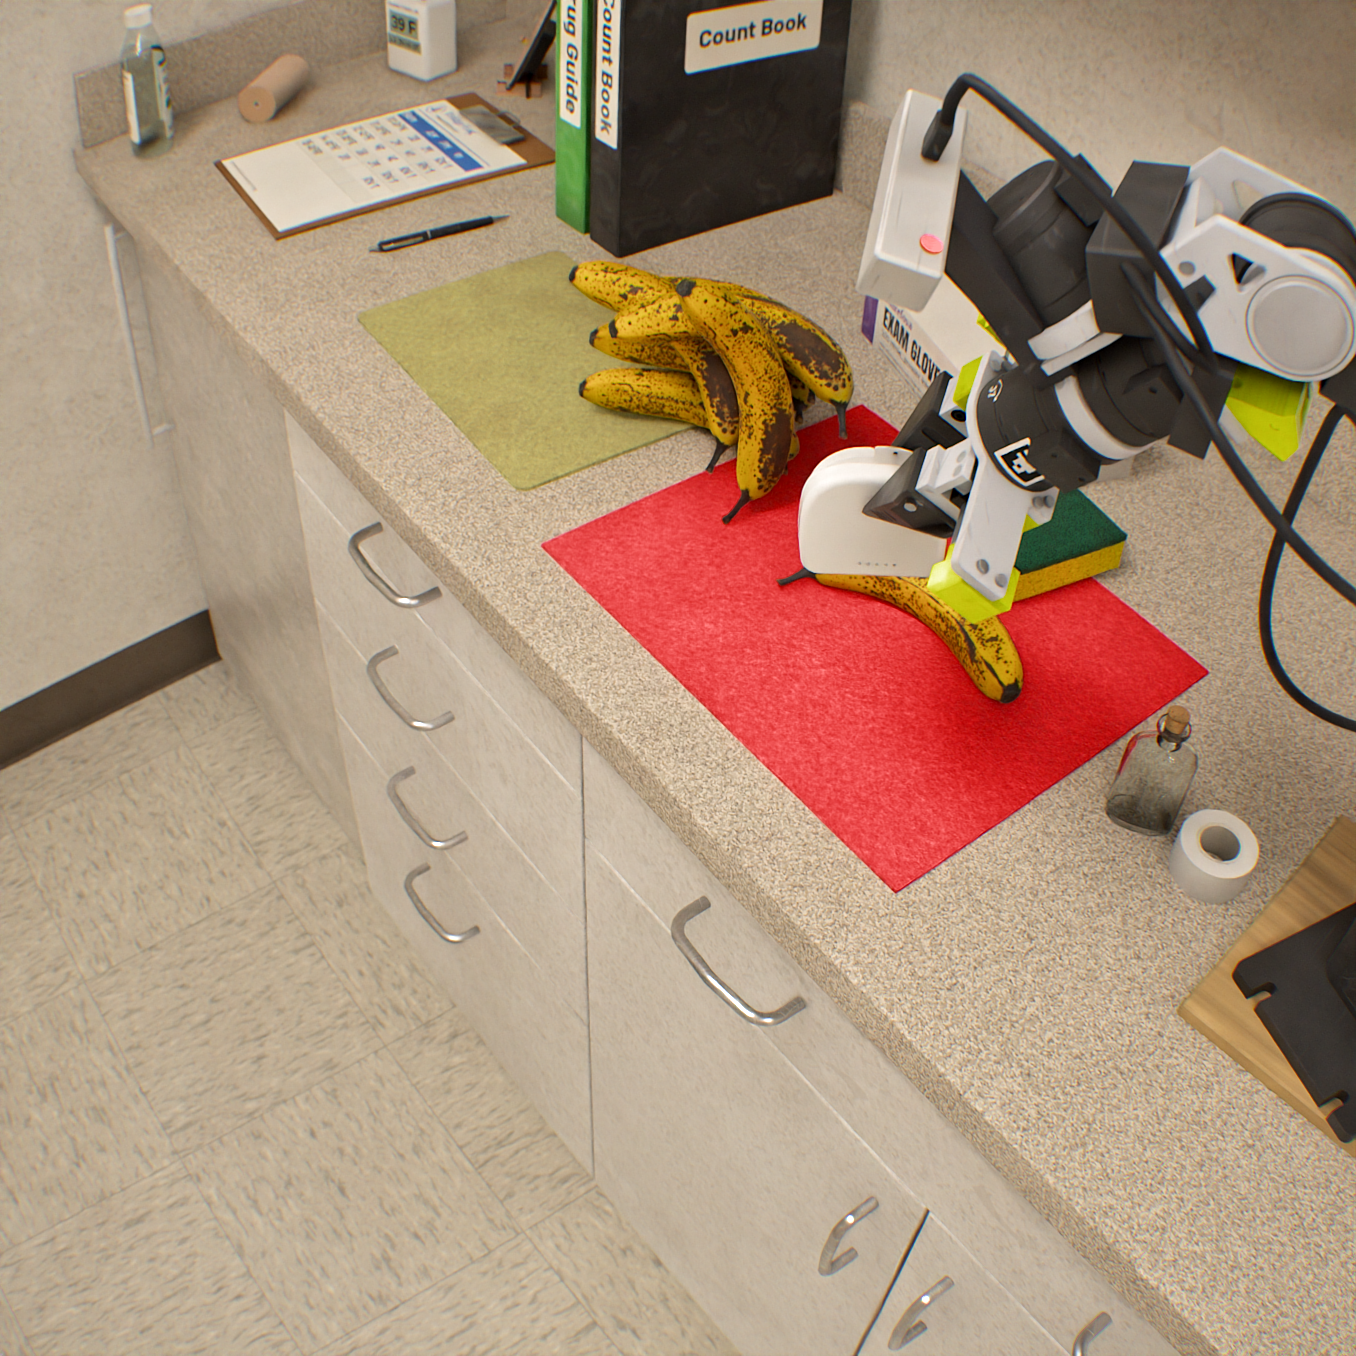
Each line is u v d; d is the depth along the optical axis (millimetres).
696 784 864
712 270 1275
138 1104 1651
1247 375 526
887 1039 770
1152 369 525
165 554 1997
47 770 2009
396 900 1683
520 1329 1494
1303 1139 705
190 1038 1724
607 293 1011
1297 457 1086
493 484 1049
